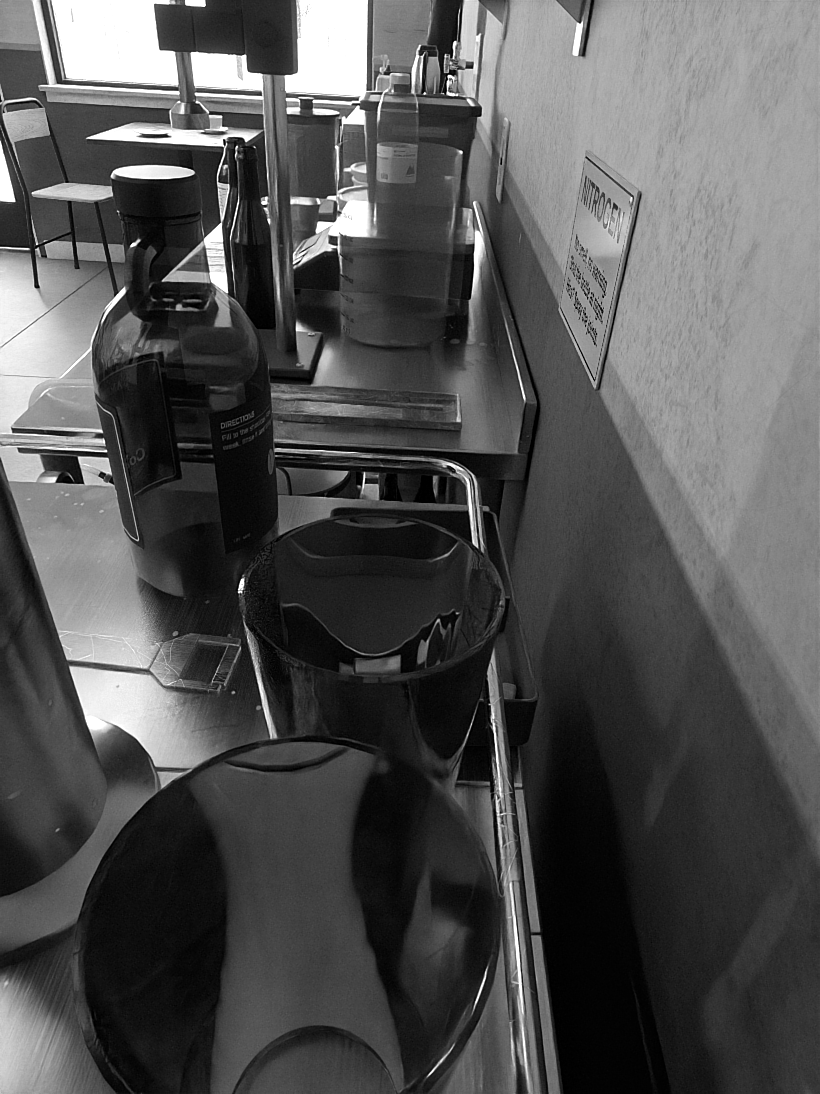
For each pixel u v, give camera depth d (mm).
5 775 255
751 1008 265
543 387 739
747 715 280
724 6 337
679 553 356
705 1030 301
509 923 249
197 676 400
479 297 1220
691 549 342
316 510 540
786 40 277
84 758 295
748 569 285
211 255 1346
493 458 782
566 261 659
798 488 252
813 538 241
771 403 274
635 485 429
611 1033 420
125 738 355
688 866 326
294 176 4014
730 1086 277
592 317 540
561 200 698
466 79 2409
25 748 258
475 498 470
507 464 786
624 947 406
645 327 426
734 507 300
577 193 629
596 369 520
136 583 462
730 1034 280
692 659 334
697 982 311
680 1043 325
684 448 357
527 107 959
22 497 535
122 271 4152
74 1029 259
